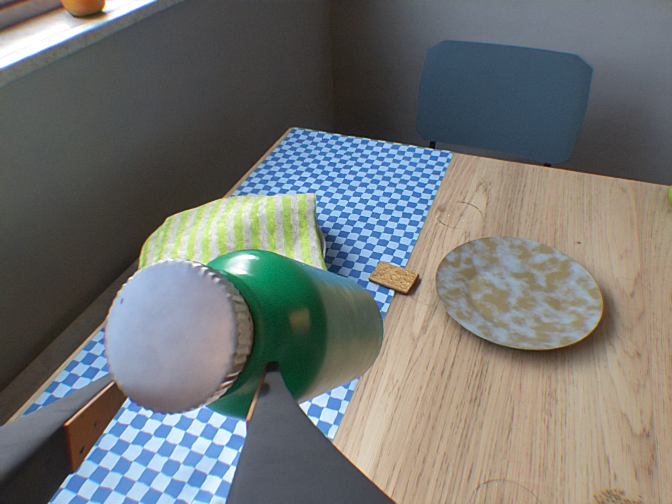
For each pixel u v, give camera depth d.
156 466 0.527
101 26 0.767
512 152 1.318
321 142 1.040
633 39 1.355
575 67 1.158
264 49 1.286
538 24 1.417
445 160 0.968
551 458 0.519
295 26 1.415
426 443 0.536
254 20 1.215
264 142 1.389
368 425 0.555
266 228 0.694
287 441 0.127
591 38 1.390
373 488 0.106
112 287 0.912
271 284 0.209
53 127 0.763
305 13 1.455
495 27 1.462
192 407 0.160
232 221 0.693
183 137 1.057
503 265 0.732
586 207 0.840
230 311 0.161
